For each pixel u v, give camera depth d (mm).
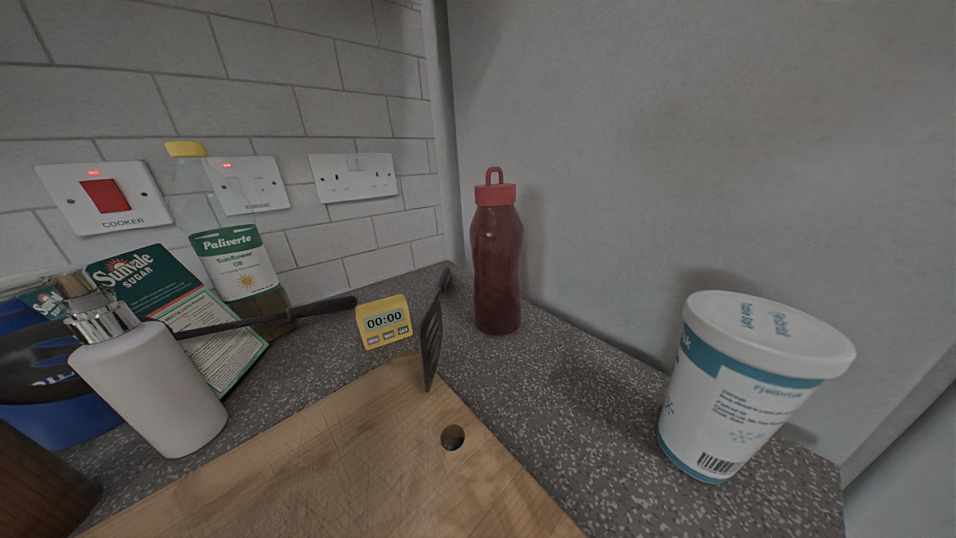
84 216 267
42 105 234
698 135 211
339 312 418
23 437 149
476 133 449
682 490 170
